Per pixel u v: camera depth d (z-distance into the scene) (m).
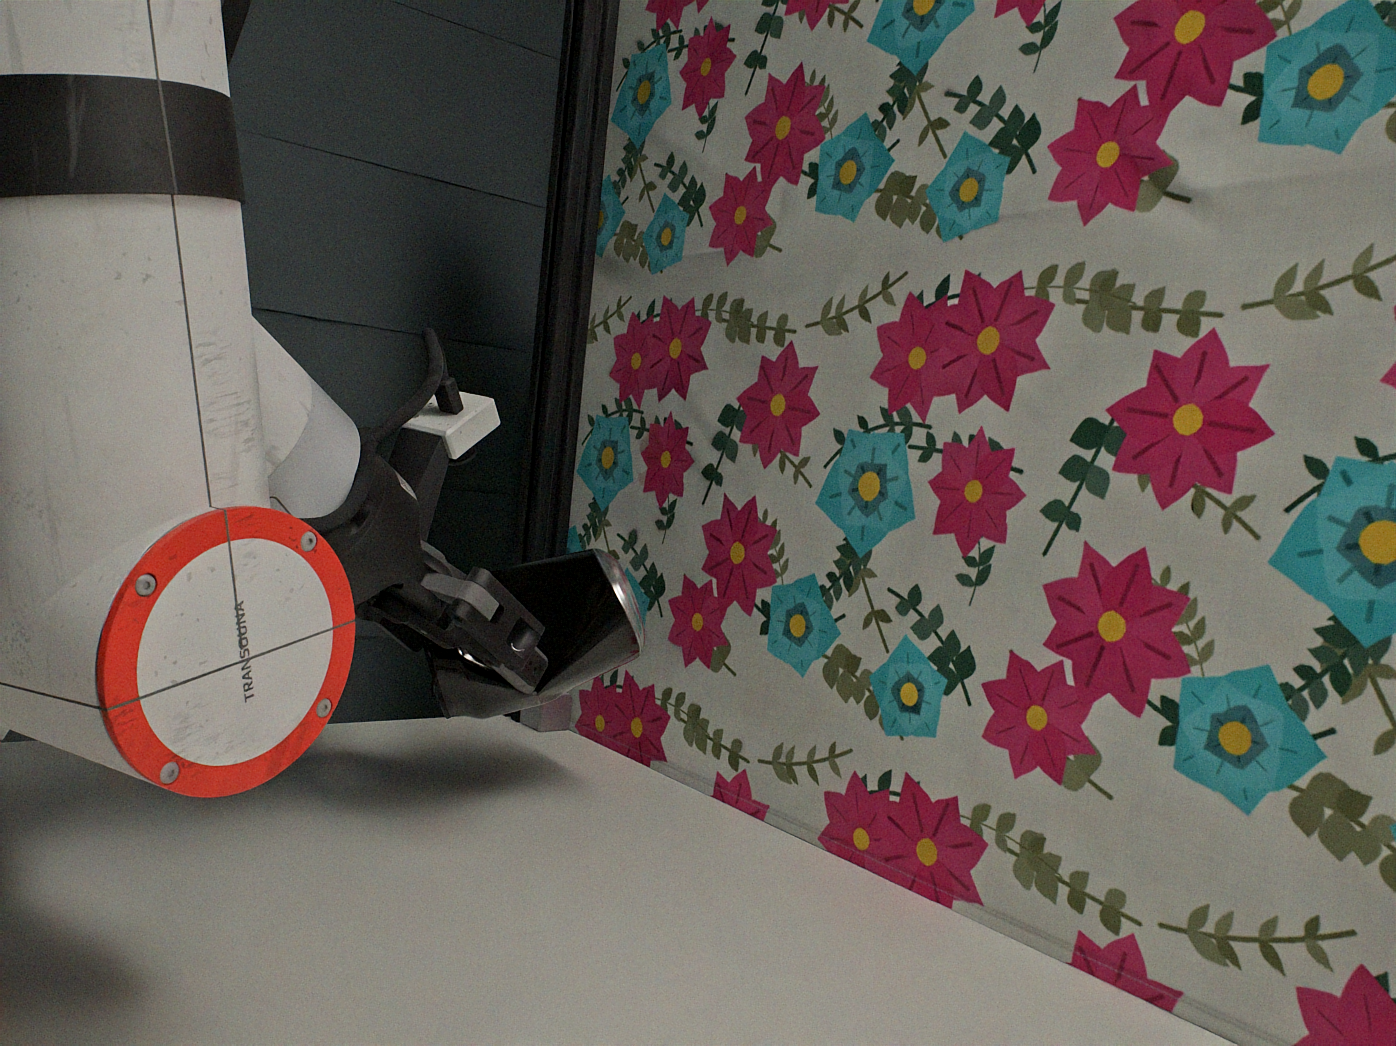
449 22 1.318
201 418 0.300
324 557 0.332
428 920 0.498
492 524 1.431
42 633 0.293
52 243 0.273
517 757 0.771
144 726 0.290
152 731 0.292
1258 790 0.458
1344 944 0.431
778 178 0.701
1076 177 0.536
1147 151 0.508
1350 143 0.441
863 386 0.638
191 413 0.298
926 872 0.589
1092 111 0.530
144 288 0.284
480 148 1.368
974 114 0.584
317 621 0.333
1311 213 0.451
